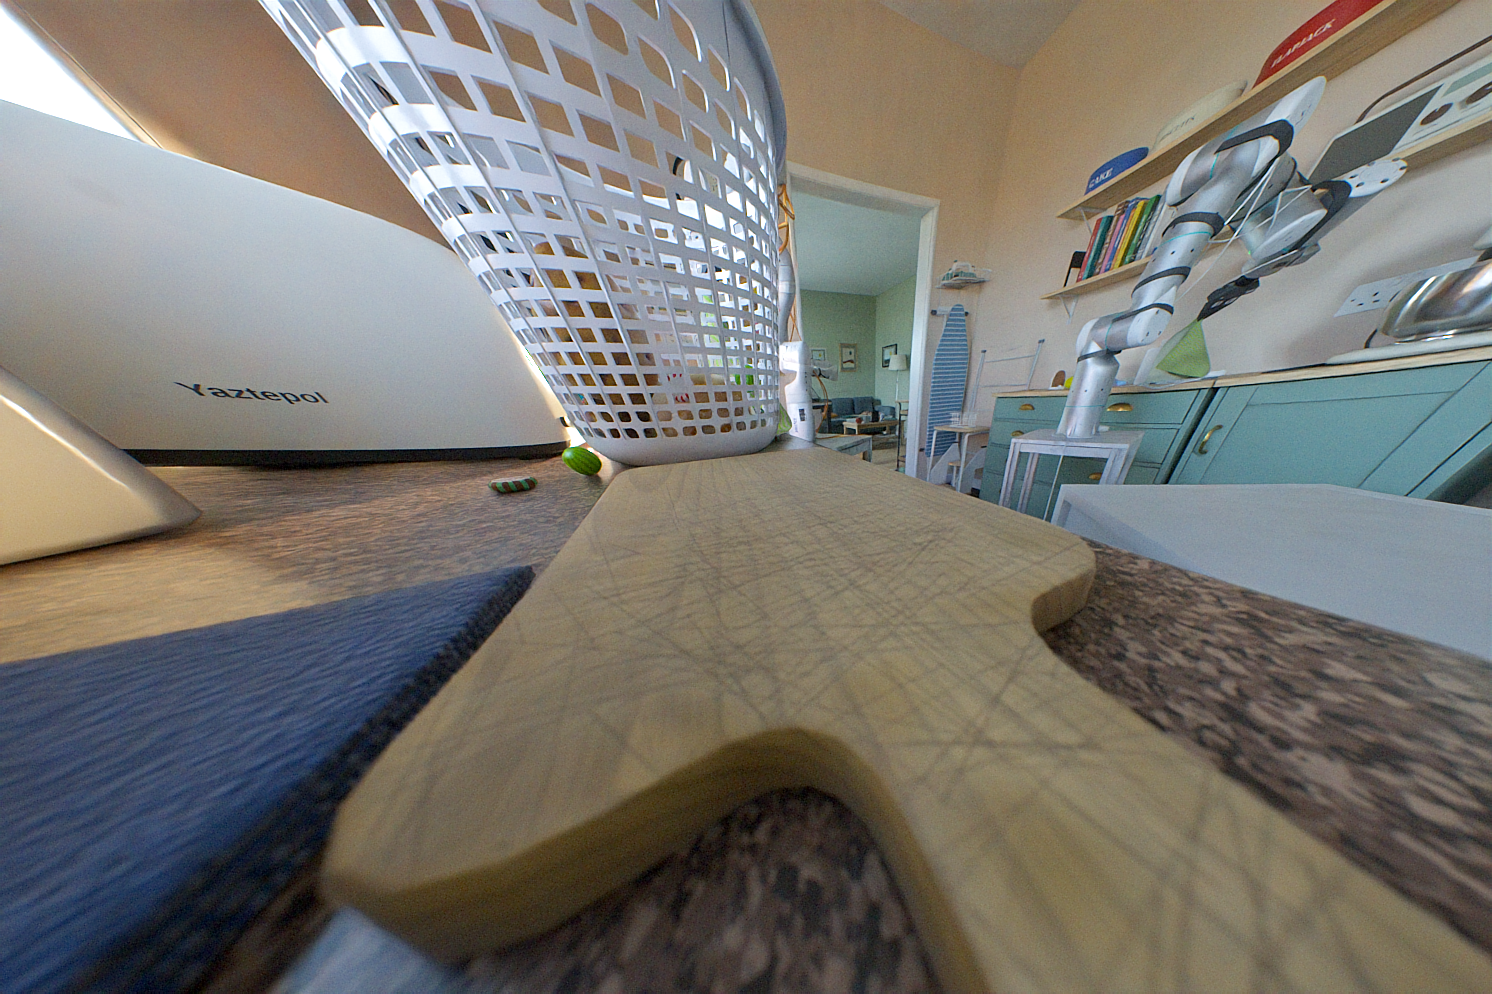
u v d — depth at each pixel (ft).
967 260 8.160
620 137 0.658
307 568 0.486
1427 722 0.239
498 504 0.724
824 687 0.184
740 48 0.760
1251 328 5.154
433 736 0.179
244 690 0.253
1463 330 3.667
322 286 0.957
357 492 0.828
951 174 7.311
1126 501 1.857
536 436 1.205
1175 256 3.448
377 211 2.786
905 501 0.474
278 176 2.245
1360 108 4.609
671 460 0.977
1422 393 3.651
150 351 0.931
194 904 0.170
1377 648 0.289
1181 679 0.253
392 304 0.997
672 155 5.416
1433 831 0.192
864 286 18.431
